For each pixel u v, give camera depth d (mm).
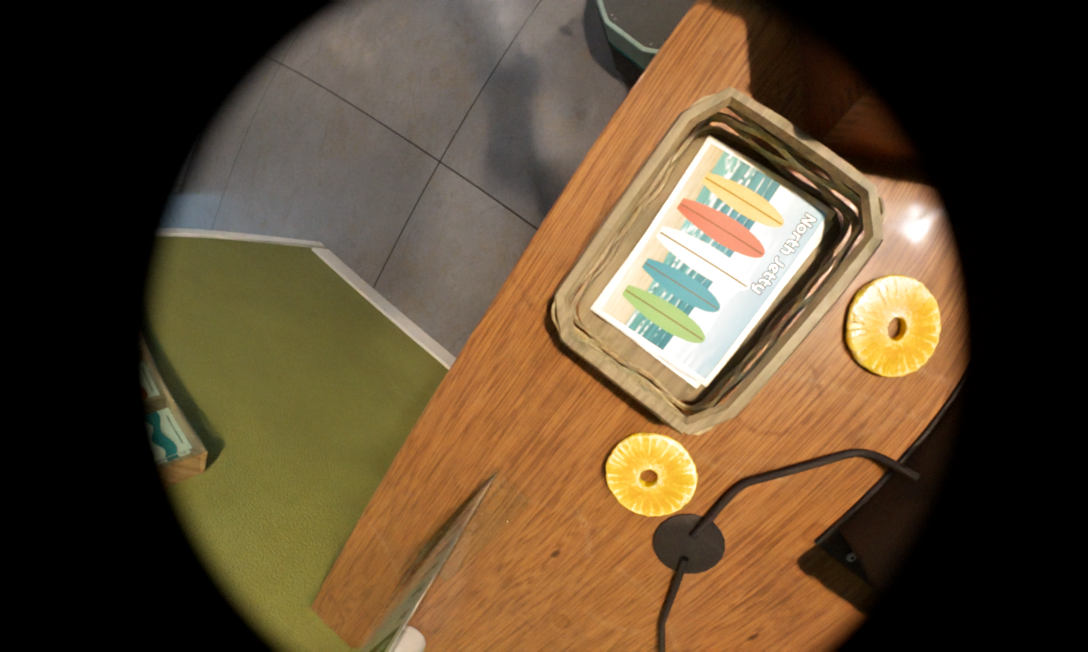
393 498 375
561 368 299
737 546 278
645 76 248
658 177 232
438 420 342
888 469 237
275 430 686
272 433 675
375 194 1391
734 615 286
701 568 287
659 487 281
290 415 739
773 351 210
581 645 336
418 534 373
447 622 383
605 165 266
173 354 643
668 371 270
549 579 333
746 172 231
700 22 230
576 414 301
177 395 586
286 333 937
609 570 314
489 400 323
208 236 1026
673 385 271
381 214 1395
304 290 1158
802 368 247
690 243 248
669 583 299
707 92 238
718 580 286
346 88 1367
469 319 1348
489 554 349
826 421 247
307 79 1423
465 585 365
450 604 377
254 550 485
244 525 504
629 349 276
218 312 828
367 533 396
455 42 1207
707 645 297
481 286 1314
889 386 230
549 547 328
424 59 1251
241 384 715
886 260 220
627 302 266
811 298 214
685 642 303
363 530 398
